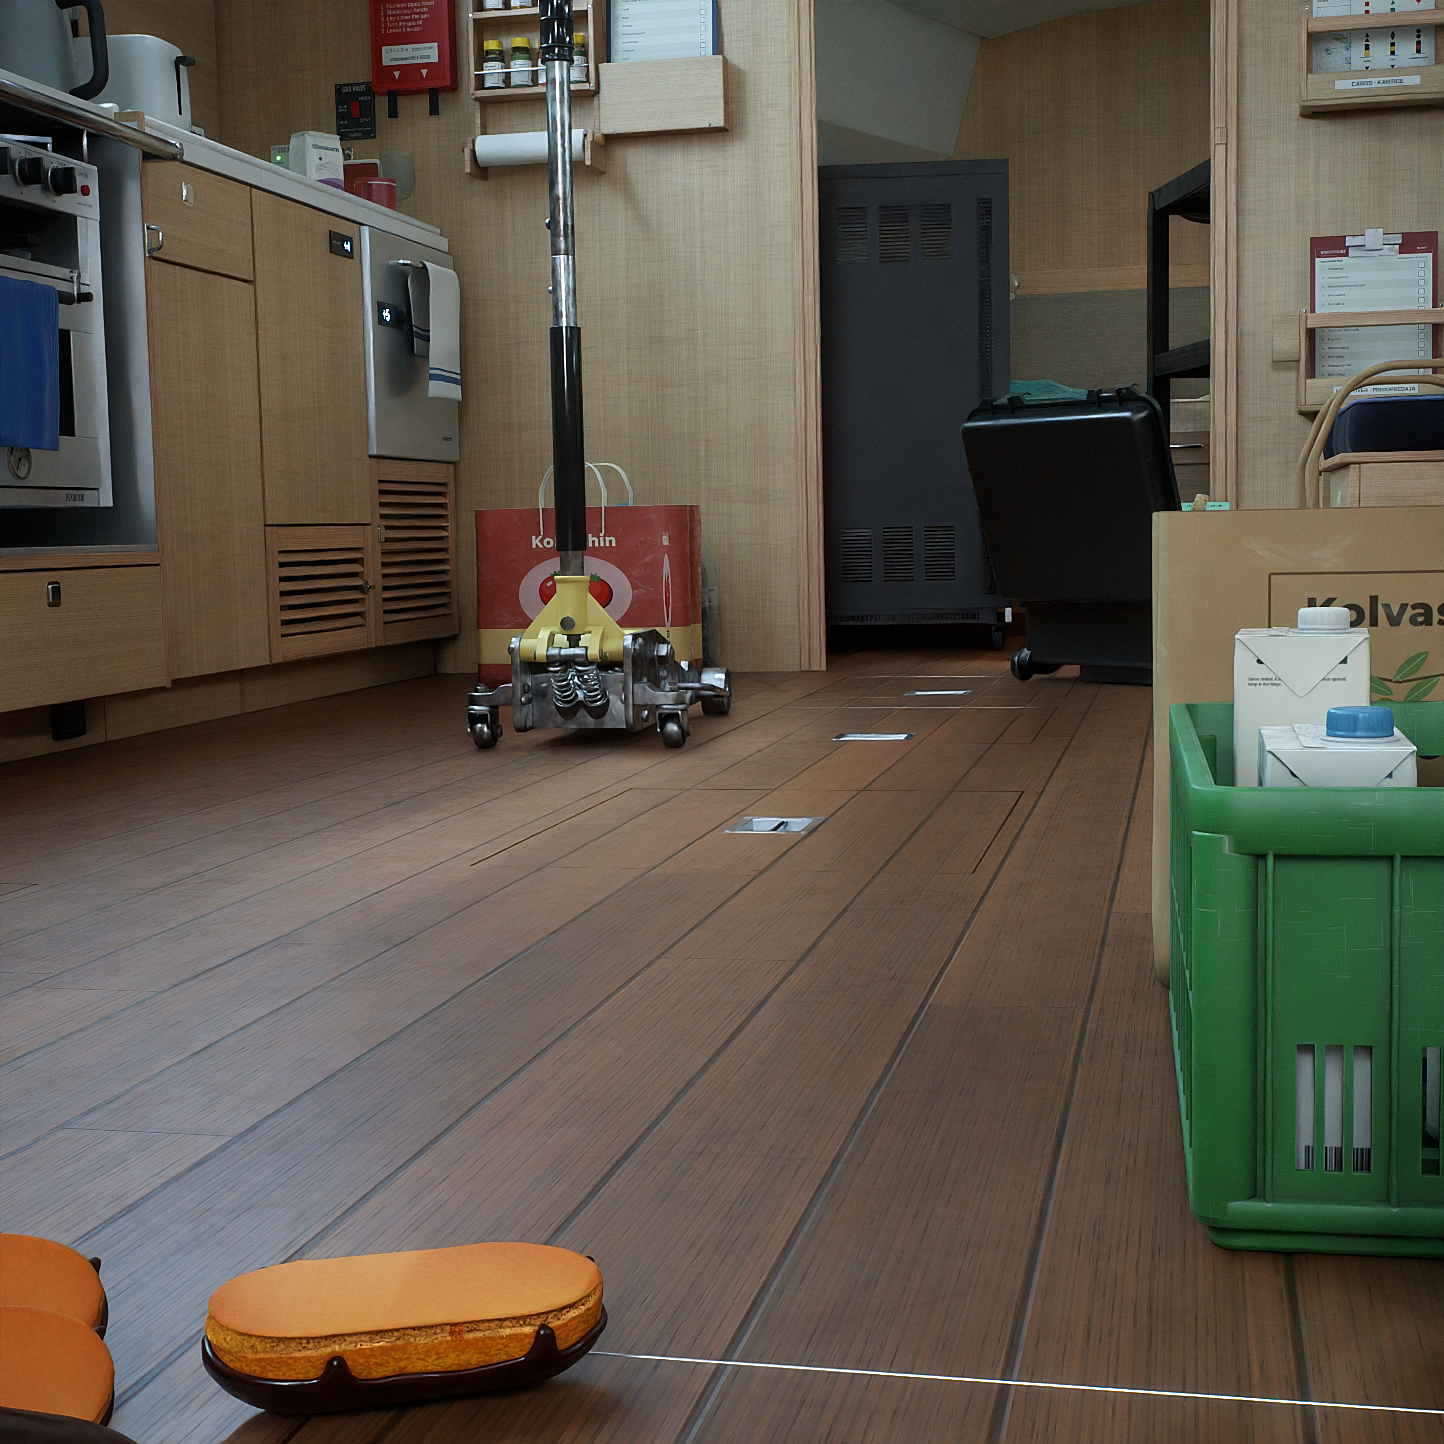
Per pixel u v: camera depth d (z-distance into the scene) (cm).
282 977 141.4
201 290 326.9
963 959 142.5
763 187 420.3
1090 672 379.9
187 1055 120.6
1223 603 127.9
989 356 475.6
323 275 372.2
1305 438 402.0
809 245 418.2
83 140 293.7
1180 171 727.6
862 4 675.1
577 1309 71.7
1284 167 398.0
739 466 426.9
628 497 432.7
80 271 290.7
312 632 387.4
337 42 437.0
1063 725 303.4
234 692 351.2
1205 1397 70.8
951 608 482.0
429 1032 125.0
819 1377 73.2
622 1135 102.9
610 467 432.9
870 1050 118.4
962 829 203.0
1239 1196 83.7
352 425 385.0
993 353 475.4
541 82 423.2
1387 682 125.9
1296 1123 85.4
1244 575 127.5
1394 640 125.6
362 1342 69.3
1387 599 125.5
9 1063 119.7
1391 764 83.1
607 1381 73.2
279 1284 71.6
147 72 329.2
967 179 472.3
